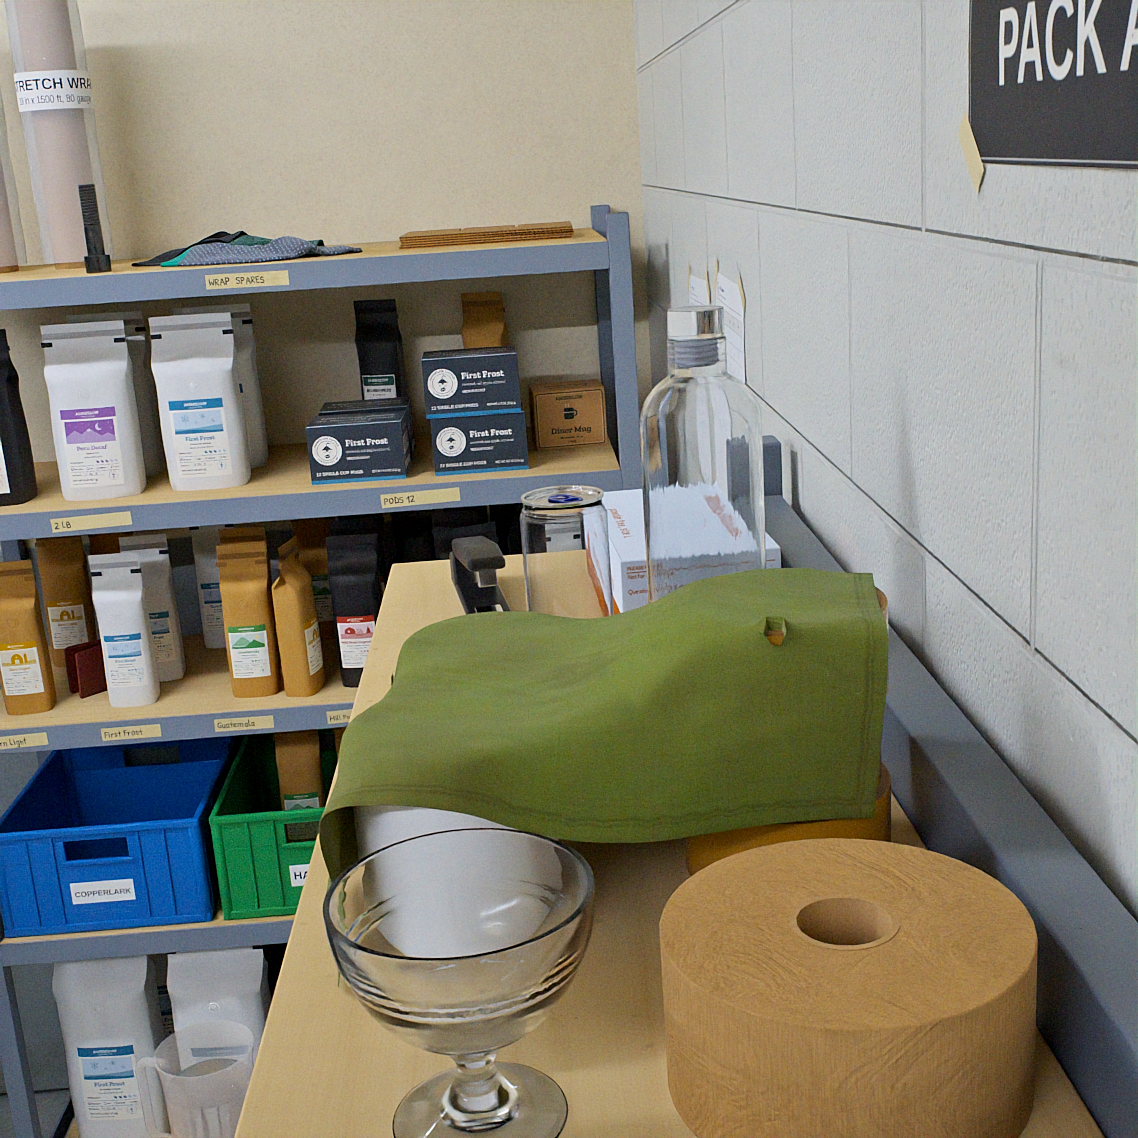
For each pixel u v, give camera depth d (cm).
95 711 252.5
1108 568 65.3
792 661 69.5
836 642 69.7
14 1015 262.3
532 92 269.5
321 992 68.5
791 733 69.7
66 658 260.1
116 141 267.8
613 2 266.2
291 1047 64.3
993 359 79.0
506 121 270.5
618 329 235.2
